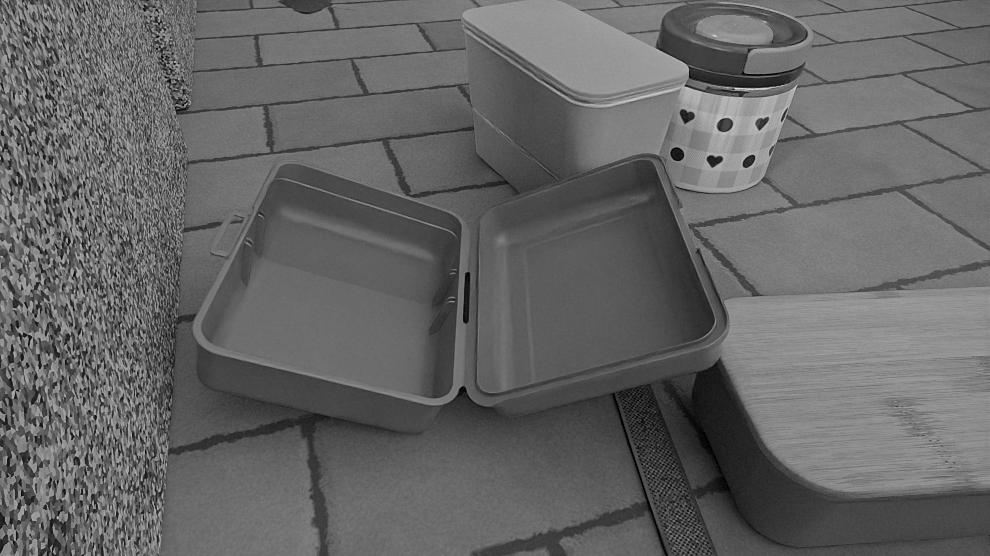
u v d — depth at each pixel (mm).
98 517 232
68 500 211
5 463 177
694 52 491
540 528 313
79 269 258
